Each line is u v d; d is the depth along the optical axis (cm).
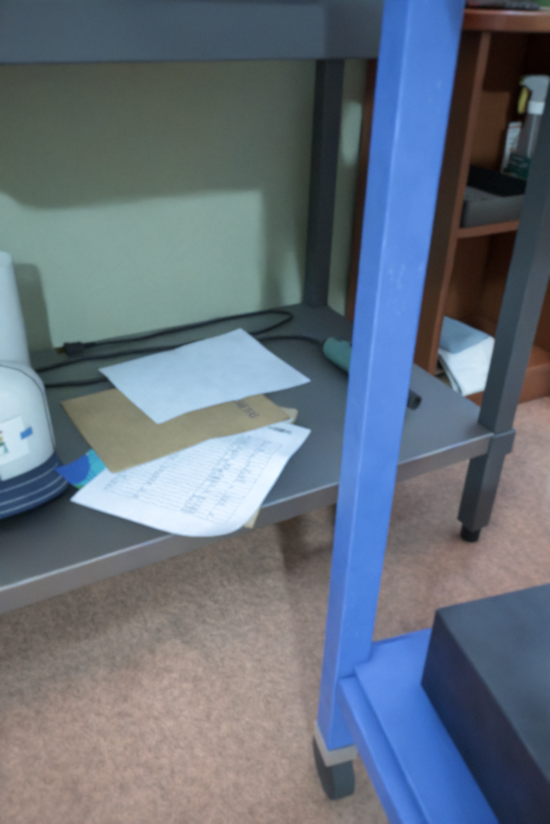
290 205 136.9
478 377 138.5
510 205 122.4
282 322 133.2
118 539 80.6
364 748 61.8
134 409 104.2
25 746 81.9
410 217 44.2
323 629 98.1
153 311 133.7
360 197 139.2
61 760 80.6
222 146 124.7
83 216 118.9
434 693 61.8
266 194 133.3
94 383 112.0
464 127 110.5
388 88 41.2
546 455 136.9
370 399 50.7
